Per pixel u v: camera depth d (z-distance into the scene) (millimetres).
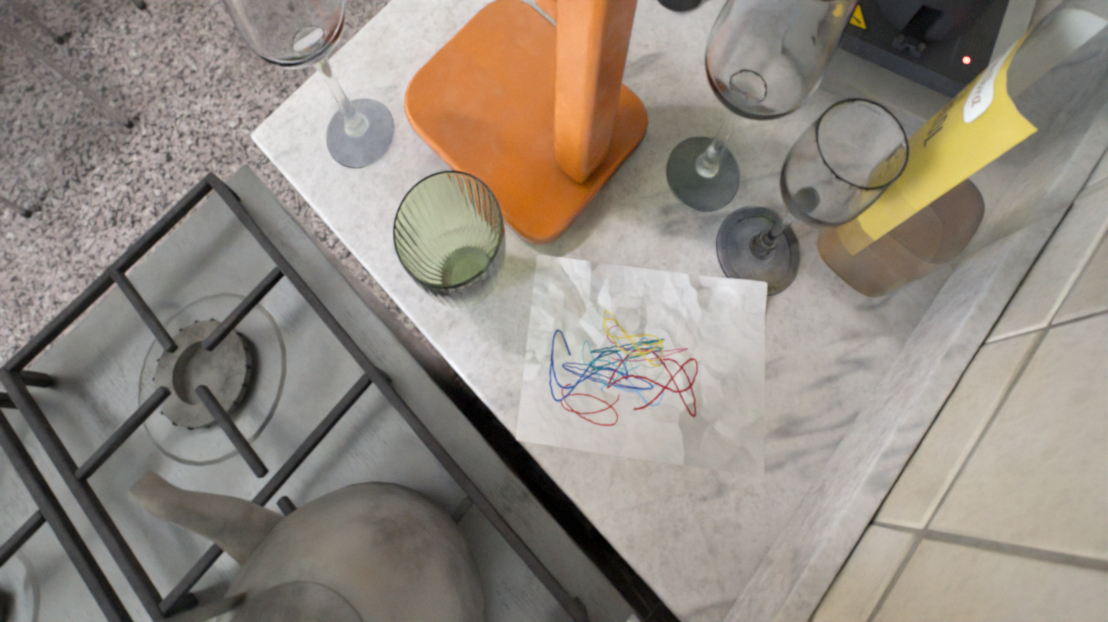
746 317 418
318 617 256
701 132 464
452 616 303
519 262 437
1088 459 225
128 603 410
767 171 452
